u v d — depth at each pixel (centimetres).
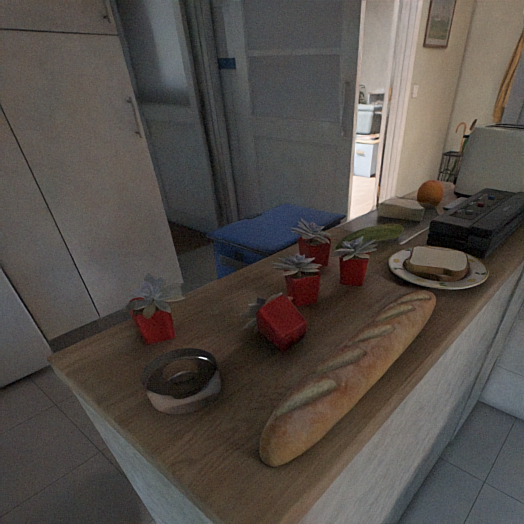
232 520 33.4
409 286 68.6
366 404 44.7
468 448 152.5
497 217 79.2
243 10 217.9
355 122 212.1
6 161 150.2
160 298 51.0
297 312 50.3
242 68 238.5
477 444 154.1
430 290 67.4
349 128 214.3
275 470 37.5
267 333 51.8
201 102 282.8
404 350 51.6
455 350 72.2
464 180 110.0
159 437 40.9
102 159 176.6
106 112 169.8
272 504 34.6
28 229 165.7
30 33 140.1
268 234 91.6
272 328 49.4
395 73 309.2
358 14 181.1
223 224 345.0
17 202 158.6
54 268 180.5
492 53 350.2
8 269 166.2
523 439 156.0
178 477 36.9
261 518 33.5
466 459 148.2
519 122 167.6
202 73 256.4
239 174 297.5
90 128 167.6
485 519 128.6
